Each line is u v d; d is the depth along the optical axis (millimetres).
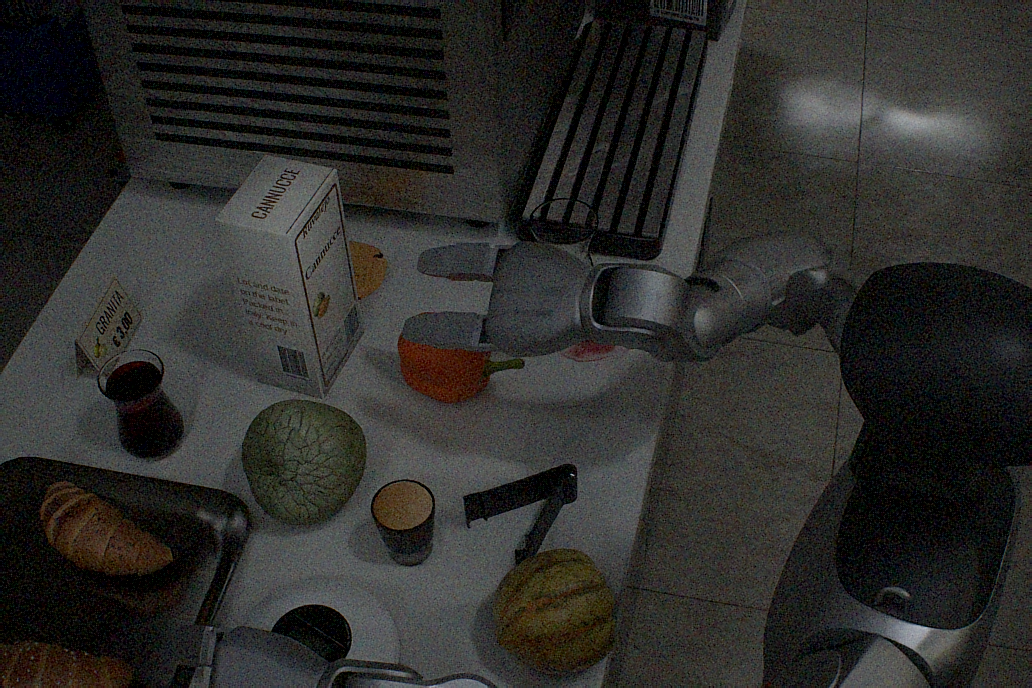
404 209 1277
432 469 1097
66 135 2983
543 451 1107
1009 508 794
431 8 1092
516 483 1041
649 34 1508
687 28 1532
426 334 1014
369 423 1134
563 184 1297
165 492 1067
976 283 663
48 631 986
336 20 1124
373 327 1215
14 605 1003
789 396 2350
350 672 808
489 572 1023
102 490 1077
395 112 1186
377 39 1130
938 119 2921
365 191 1270
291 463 1005
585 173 1308
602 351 1184
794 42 3150
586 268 940
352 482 1032
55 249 2697
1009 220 2672
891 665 730
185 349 1203
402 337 1120
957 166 2800
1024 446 643
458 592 1011
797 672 744
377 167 1243
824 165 2810
